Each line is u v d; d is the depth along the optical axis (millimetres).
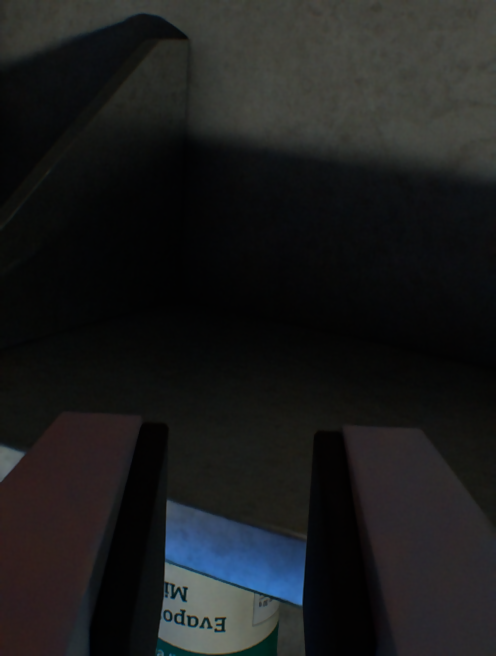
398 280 794
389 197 787
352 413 676
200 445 622
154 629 90
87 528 73
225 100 839
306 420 663
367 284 807
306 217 822
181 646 679
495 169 745
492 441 644
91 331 800
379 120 781
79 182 784
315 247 823
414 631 61
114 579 72
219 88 840
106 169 801
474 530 75
